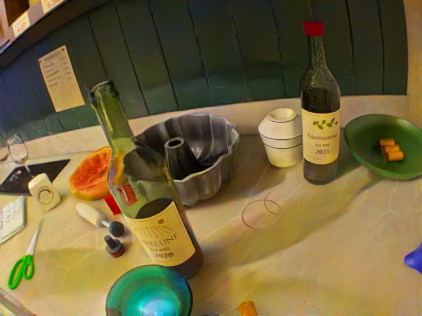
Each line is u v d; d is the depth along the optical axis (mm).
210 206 486
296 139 476
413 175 340
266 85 588
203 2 494
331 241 349
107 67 634
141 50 591
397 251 282
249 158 586
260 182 509
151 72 624
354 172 457
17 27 305
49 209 590
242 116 644
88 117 750
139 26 552
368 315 222
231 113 645
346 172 465
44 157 916
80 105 728
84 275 392
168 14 524
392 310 208
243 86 603
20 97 757
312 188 457
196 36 552
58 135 817
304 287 300
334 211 396
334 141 400
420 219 304
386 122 517
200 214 474
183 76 616
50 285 374
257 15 490
